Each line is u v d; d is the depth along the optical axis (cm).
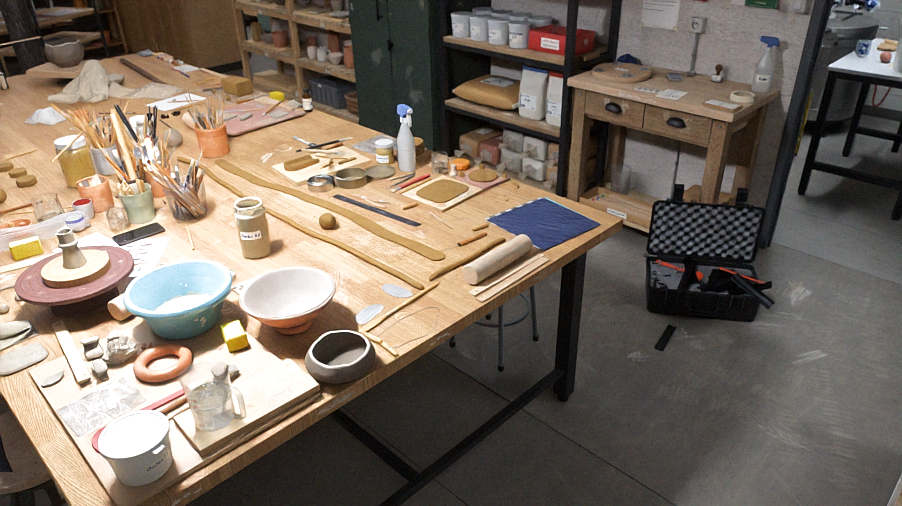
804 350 284.4
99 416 142.9
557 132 373.1
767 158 339.9
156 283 174.1
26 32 478.4
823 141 493.7
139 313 157.4
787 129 327.1
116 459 121.0
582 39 358.2
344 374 147.7
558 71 392.8
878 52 401.2
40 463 166.5
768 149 337.9
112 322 175.1
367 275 192.7
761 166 343.7
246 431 138.1
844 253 353.4
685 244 322.4
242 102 337.4
